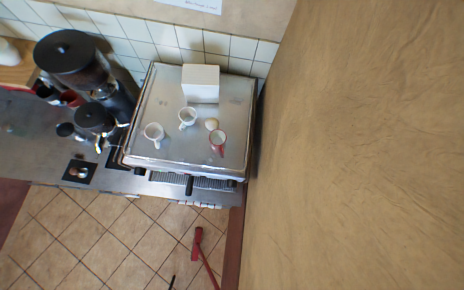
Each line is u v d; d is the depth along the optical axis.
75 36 0.625
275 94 0.618
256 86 0.782
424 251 0.125
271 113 0.636
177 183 0.988
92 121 0.751
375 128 0.182
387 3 0.189
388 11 0.186
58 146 1.038
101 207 1.758
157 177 0.988
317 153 0.287
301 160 0.341
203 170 0.656
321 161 0.272
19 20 0.687
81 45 0.615
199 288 1.633
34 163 0.998
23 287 1.519
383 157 0.168
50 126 1.069
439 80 0.131
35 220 1.674
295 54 0.466
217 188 0.948
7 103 1.085
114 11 0.615
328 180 0.247
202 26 0.629
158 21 0.626
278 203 0.433
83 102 1.068
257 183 0.701
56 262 1.592
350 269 0.188
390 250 0.149
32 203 1.714
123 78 0.969
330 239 0.226
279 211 0.418
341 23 0.271
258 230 0.583
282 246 0.372
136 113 0.668
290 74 0.484
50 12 0.638
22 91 1.021
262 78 0.836
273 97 0.641
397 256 0.143
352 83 0.227
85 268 1.599
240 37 0.642
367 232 0.174
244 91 0.773
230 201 1.035
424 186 0.131
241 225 0.932
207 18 0.599
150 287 1.601
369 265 0.166
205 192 1.037
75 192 1.777
